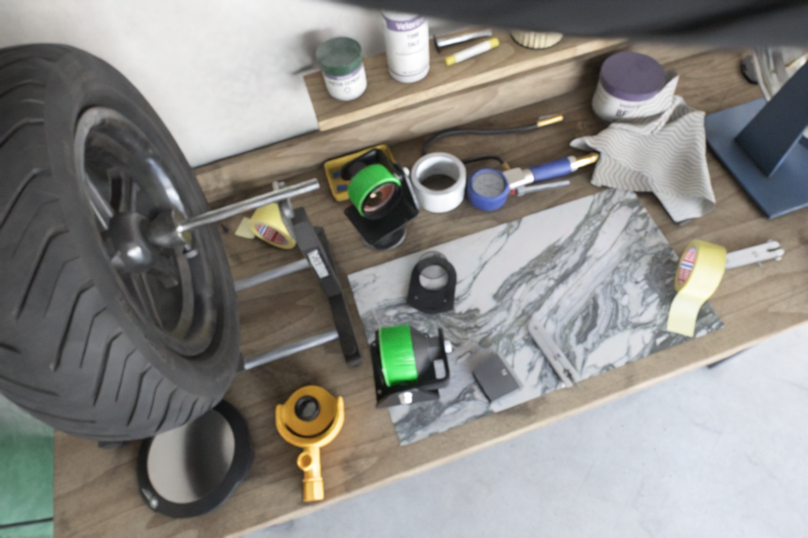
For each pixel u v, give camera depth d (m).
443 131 0.965
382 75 0.736
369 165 0.738
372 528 1.427
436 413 0.712
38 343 0.340
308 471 0.665
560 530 1.392
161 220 0.513
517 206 0.871
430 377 0.679
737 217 0.831
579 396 0.711
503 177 0.858
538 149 0.928
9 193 0.326
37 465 0.940
